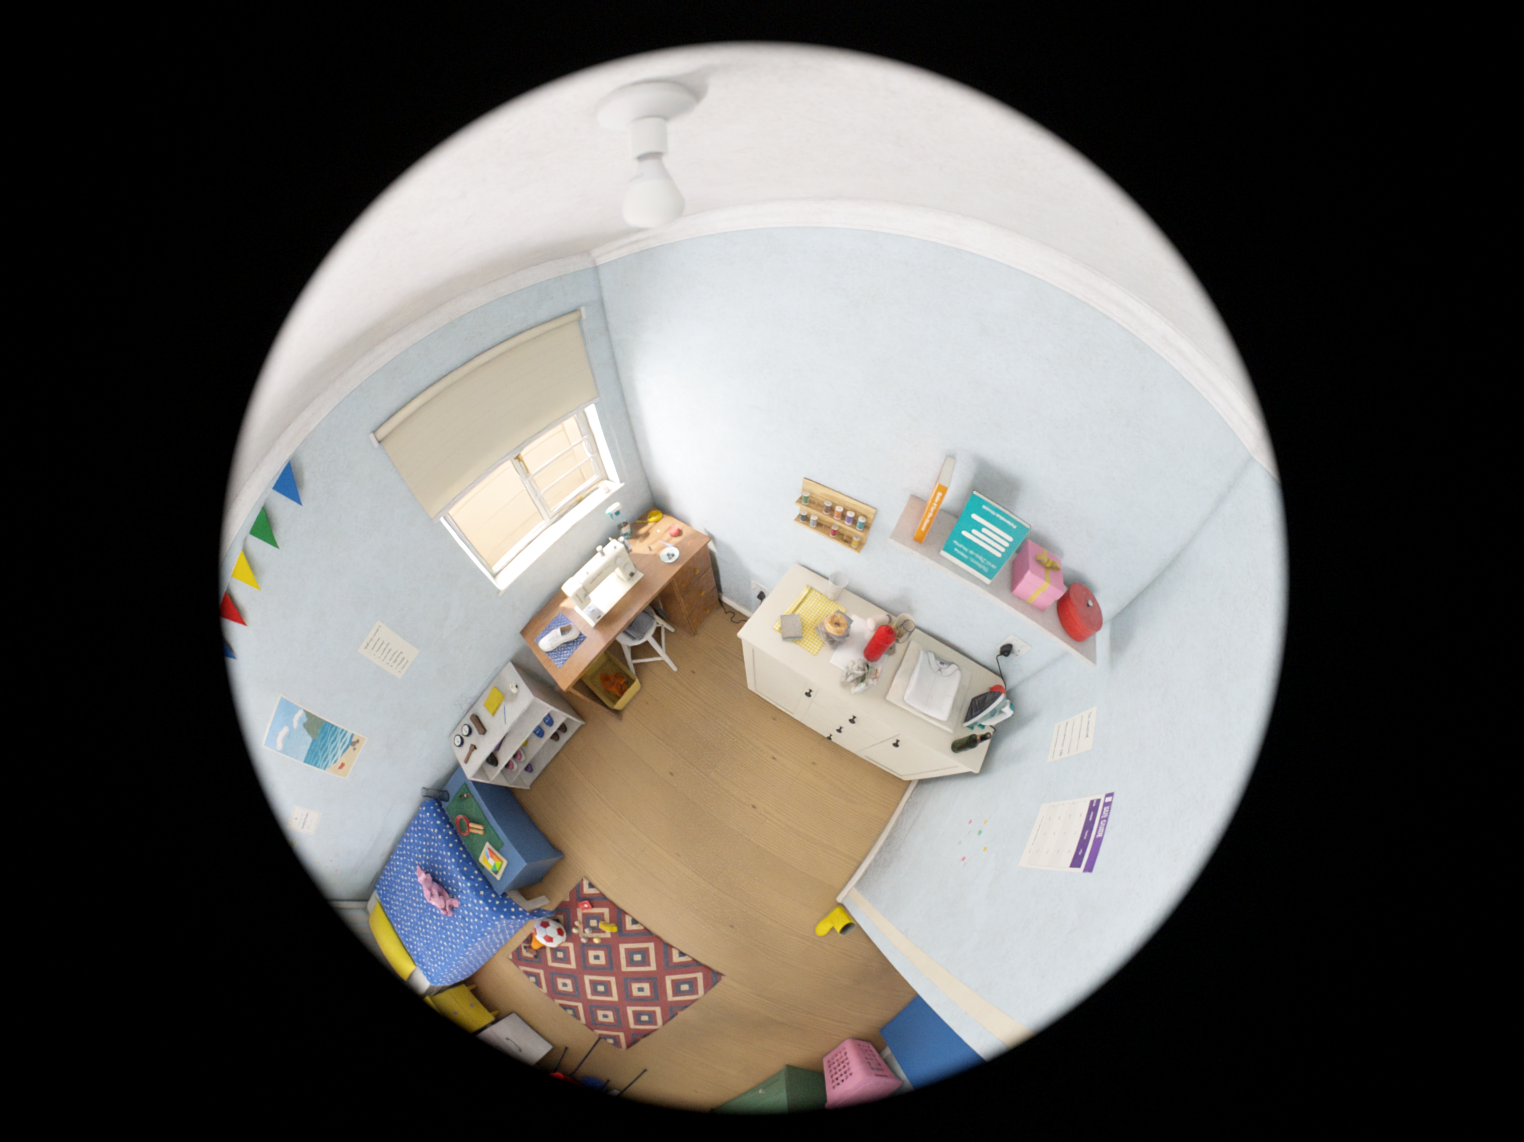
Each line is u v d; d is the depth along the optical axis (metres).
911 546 0.807
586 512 1.603
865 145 0.111
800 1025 0.549
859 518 1.093
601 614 1.522
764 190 0.330
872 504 1.067
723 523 1.728
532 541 1.498
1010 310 0.378
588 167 0.124
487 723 1.262
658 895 1.225
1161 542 0.369
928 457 0.812
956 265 0.376
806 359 0.814
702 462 1.464
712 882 1.303
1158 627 0.368
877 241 0.430
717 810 1.590
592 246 0.647
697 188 0.296
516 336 0.761
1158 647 0.348
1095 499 0.502
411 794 0.885
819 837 1.468
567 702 1.966
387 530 0.664
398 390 0.485
